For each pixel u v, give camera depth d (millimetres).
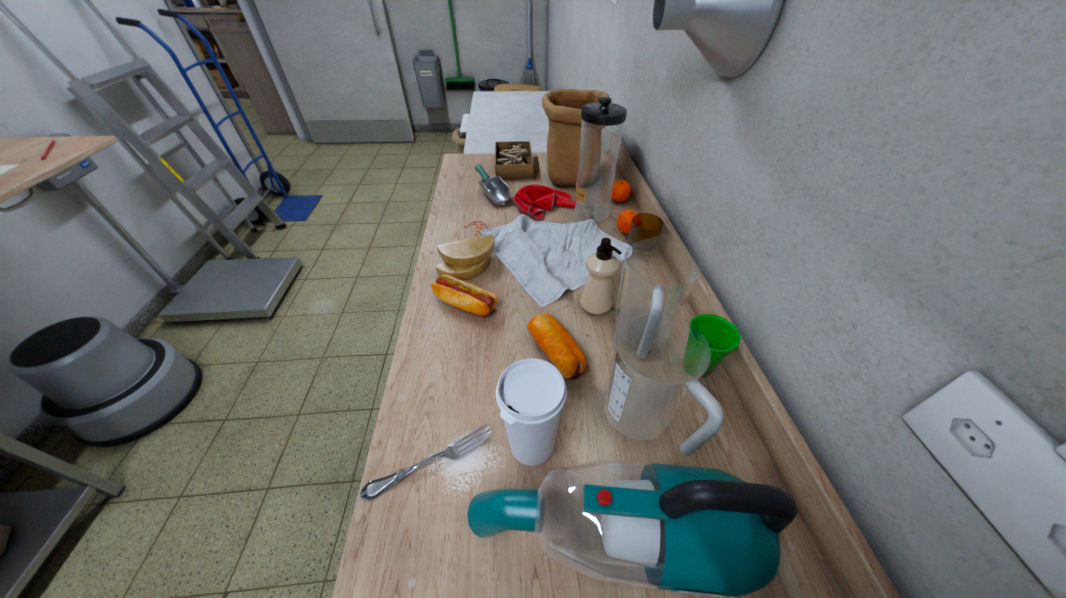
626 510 394
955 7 334
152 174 1861
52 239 1525
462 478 544
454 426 602
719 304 719
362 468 1399
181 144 2042
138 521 1259
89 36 1701
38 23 1517
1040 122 284
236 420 1528
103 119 1674
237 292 1961
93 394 1340
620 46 1299
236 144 2583
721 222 727
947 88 343
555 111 1030
